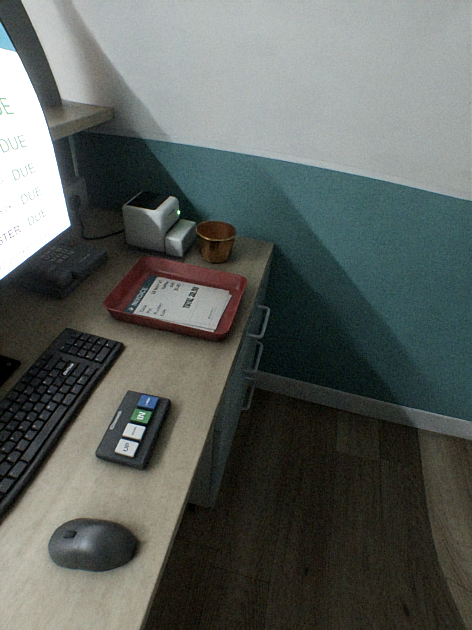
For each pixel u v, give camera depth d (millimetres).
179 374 641
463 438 1463
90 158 1023
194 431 558
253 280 893
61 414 536
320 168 893
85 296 781
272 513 1173
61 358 623
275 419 1456
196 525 1120
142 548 424
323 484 1266
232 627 935
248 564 1045
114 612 380
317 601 991
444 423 1428
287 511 1182
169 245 912
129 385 613
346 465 1331
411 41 694
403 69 716
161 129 920
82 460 503
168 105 873
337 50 719
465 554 1135
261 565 1046
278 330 1310
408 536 1145
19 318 708
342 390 1449
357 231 982
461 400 1323
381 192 894
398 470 1330
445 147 786
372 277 1067
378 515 1192
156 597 962
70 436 529
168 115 890
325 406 1531
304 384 1474
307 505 1203
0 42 461
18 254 534
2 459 471
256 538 1106
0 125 458
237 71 786
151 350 679
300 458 1337
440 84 721
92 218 1060
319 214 976
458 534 1172
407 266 1014
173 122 900
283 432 1414
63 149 970
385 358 1274
